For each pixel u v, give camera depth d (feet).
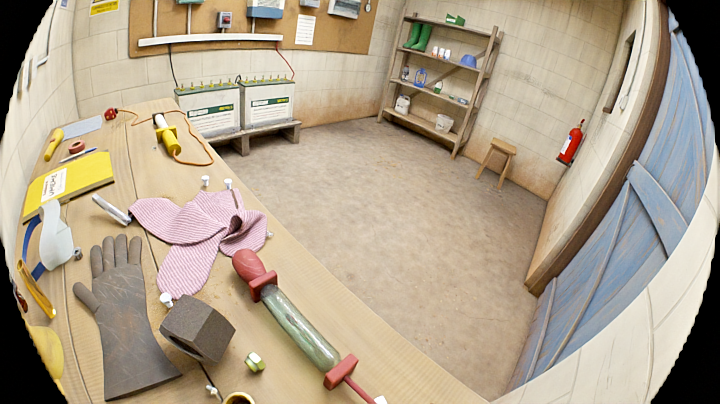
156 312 0.901
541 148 8.307
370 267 4.759
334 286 1.268
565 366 1.425
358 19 8.754
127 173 1.632
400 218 6.187
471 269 5.115
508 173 9.507
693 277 0.486
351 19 8.536
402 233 5.740
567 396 1.100
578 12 5.679
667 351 0.427
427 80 10.681
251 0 5.561
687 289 0.510
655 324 0.693
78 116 3.858
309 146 8.561
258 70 7.222
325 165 7.672
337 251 4.950
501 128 9.176
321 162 7.782
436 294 4.449
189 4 4.622
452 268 5.065
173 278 1.052
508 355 3.476
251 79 7.215
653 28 1.787
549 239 5.016
